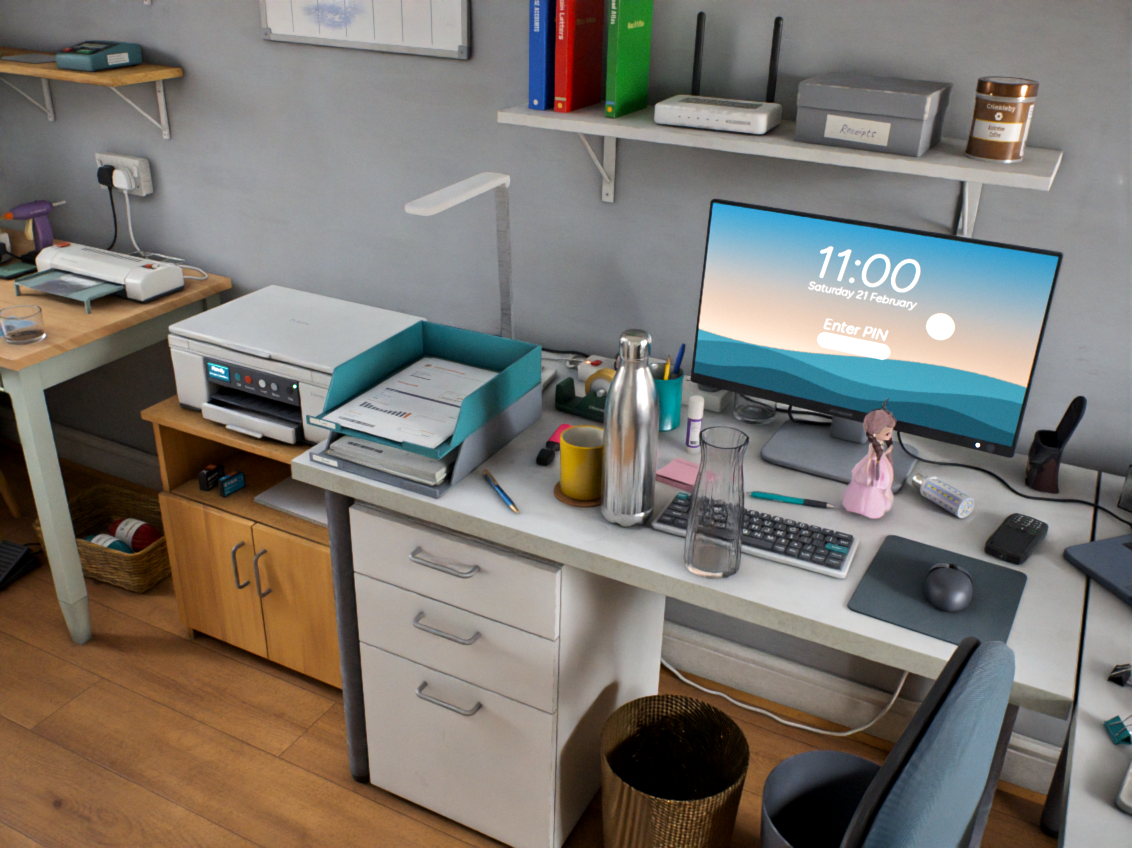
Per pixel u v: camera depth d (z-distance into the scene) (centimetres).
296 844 192.1
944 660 130.1
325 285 244.2
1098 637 135.0
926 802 83.4
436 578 171.9
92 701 224.8
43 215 254.4
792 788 178.3
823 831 183.3
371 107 219.0
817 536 152.2
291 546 212.0
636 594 197.0
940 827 91.6
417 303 233.6
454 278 226.2
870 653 134.6
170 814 197.6
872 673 215.7
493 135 208.1
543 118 177.2
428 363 190.3
